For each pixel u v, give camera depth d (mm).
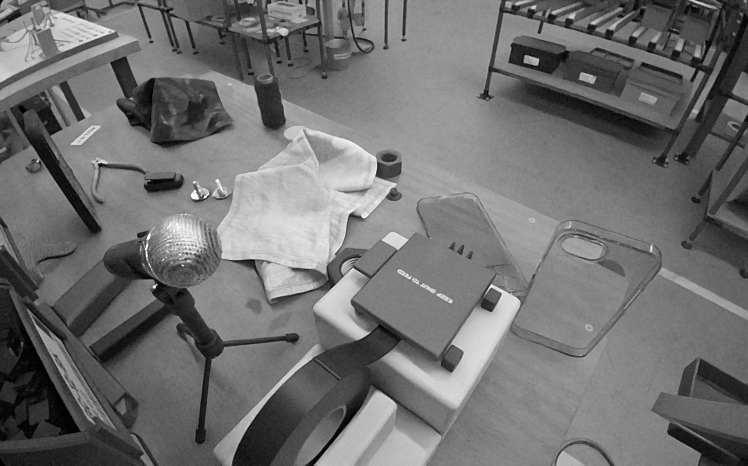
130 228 453
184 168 538
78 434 148
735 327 1288
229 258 419
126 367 329
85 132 616
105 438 168
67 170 416
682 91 1882
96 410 192
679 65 3113
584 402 1127
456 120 2293
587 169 1962
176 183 497
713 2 2820
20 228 453
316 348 298
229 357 340
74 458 143
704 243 1594
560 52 2182
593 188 1853
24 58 910
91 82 2783
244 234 441
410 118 2306
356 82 2652
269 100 568
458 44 3197
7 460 112
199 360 337
